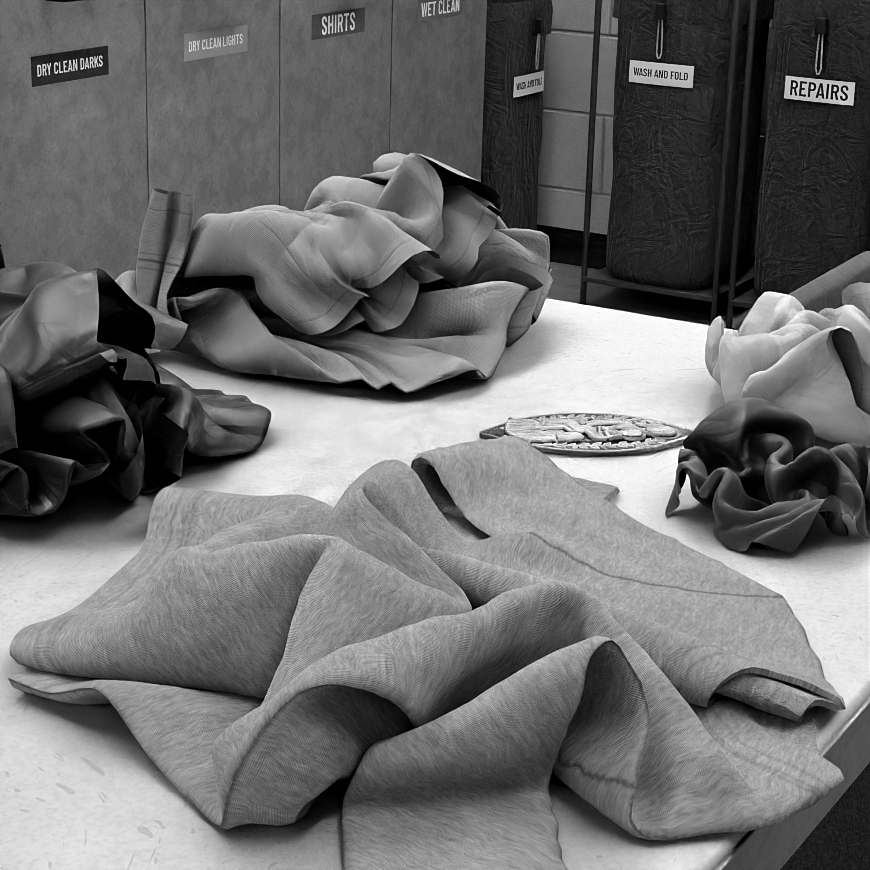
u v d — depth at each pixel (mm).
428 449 1026
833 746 732
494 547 867
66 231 3459
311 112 4051
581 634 707
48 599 828
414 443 1035
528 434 1038
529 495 933
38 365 906
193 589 720
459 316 1155
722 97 4541
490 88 4824
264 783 633
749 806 661
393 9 4250
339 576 704
